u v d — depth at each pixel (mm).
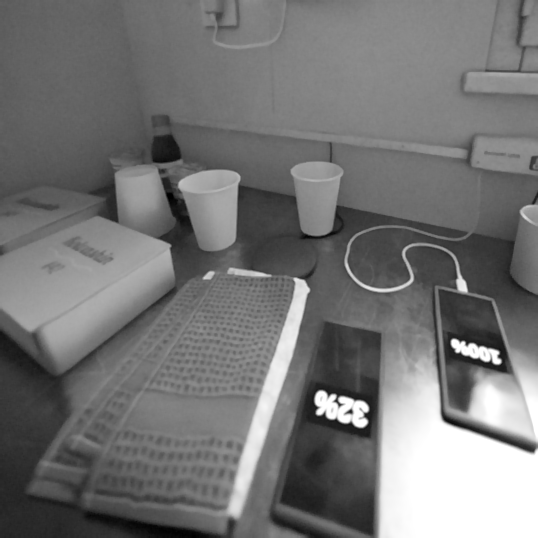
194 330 281
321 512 180
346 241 471
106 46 646
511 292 370
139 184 446
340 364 269
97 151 657
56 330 254
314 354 279
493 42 436
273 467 206
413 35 453
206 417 210
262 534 177
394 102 494
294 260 410
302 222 482
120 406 222
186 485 178
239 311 303
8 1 494
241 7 552
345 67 509
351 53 498
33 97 541
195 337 274
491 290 373
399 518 184
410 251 449
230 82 612
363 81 504
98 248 343
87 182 646
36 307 260
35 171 557
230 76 608
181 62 648
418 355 288
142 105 738
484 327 310
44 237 392
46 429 225
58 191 489
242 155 658
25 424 228
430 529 180
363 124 526
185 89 666
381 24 466
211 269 402
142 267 322
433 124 480
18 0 505
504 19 423
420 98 476
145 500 178
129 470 188
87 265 314
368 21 472
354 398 242
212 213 413
